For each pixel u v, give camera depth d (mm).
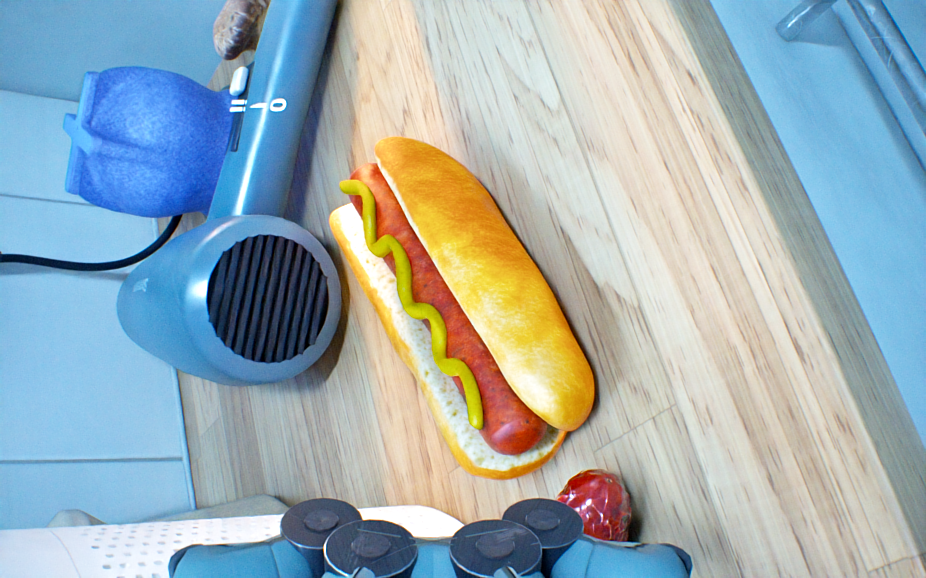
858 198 362
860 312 284
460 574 172
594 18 349
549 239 361
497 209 369
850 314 280
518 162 379
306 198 522
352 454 465
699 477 297
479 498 384
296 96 489
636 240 325
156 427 638
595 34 348
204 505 610
